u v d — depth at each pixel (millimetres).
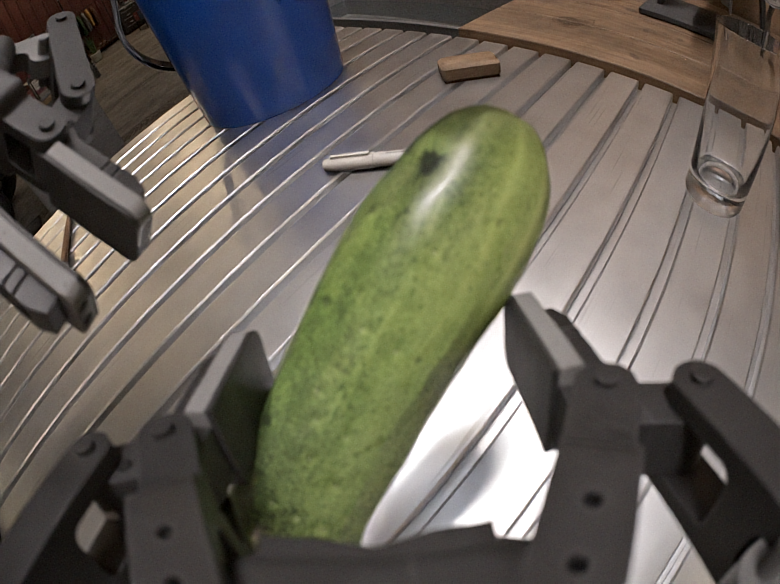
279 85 454
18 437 286
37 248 72
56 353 339
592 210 292
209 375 89
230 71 421
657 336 223
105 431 272
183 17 354
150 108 3298
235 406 88
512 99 400
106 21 8250
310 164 409
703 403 52
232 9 358
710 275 235
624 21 533
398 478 216
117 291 365
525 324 89
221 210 394
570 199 319
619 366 67
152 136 571
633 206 300
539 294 262
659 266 251
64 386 310
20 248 69
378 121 422
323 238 337
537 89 405
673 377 60
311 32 434
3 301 437
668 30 501
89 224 97
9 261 70
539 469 200
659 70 421
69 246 445
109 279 381
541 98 393
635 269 254
